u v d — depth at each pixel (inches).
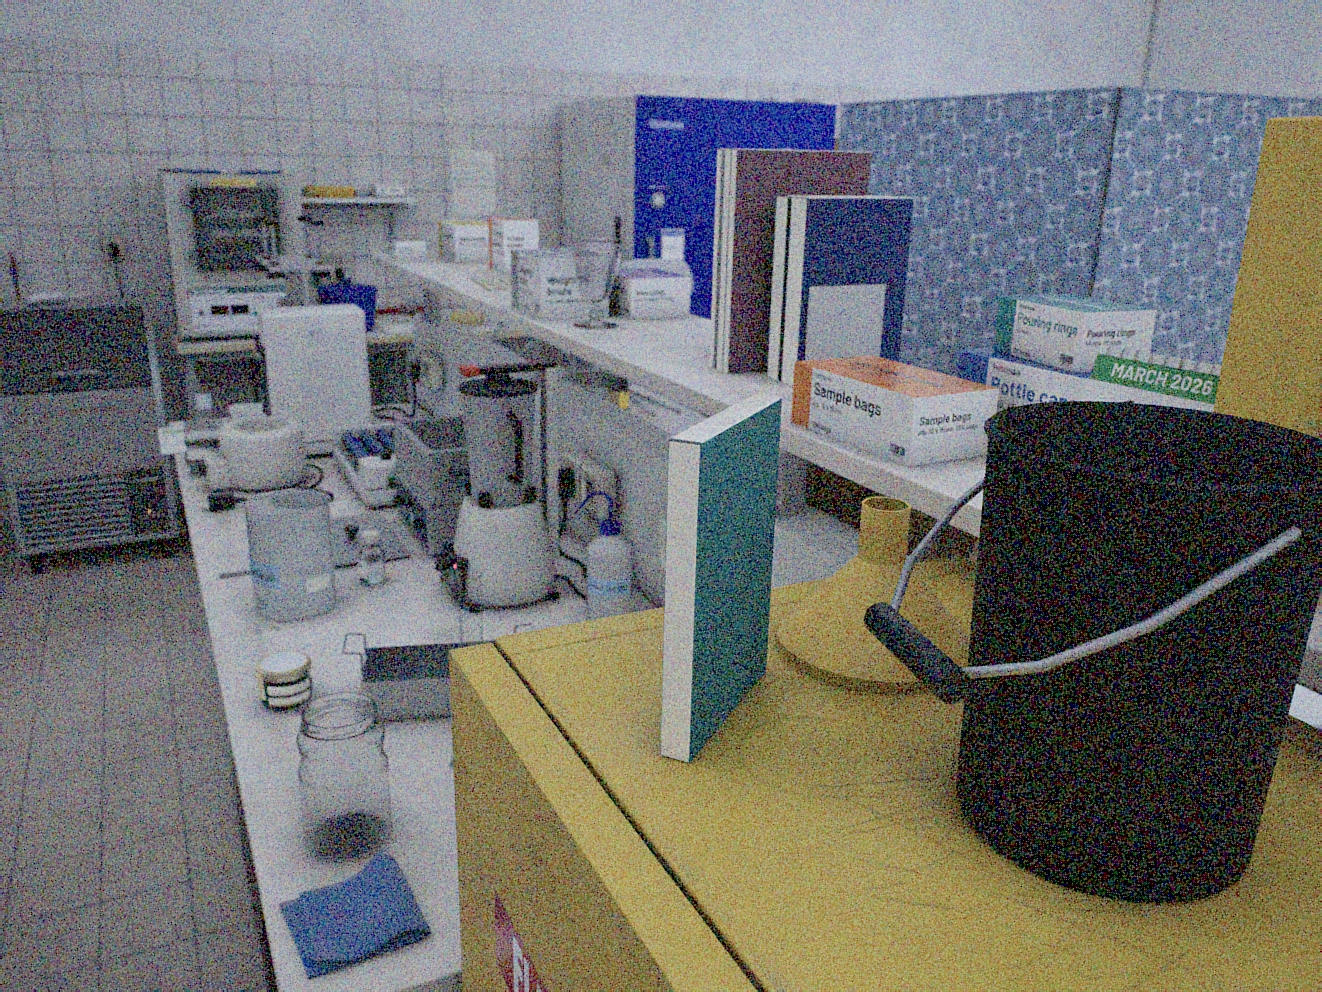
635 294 75.99
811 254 52.88
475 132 199.38
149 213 179.69
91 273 178.45
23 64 166.34
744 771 27.36
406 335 176.80
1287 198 26.29
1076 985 20.43
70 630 147.47
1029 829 23.31
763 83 222.21
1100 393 36.77
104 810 107.62
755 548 29.91
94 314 166.92
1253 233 27.20
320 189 181.65
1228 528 19.79
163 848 101.94
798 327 53.81
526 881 28.82
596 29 204.15
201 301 163.86
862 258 54.34
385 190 187.80
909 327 151.64
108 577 165.91
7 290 173.90
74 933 90.70
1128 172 119.68
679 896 22.91
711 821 25.26
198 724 124.06
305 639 65.60
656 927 21.97
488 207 204.37
